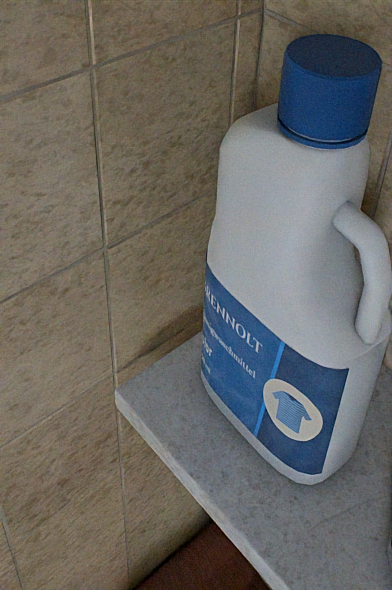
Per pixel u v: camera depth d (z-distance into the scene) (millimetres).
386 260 382
